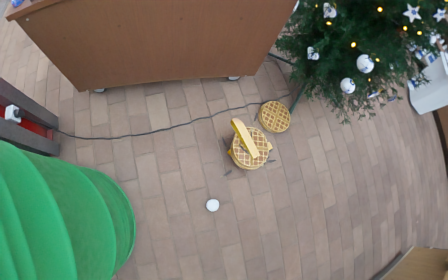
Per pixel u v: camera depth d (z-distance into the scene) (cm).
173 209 89.6
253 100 102.0
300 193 89.3
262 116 95.6
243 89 103.6
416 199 81.0
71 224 37.1
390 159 90.8
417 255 52.7
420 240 71.1
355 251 78.3
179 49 70.1
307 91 71.4
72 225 37.3
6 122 59.1
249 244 84.4
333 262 78.2
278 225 85.9
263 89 103.5
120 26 55.3
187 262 83.2
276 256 82.0
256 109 100.7
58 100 104.9
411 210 79.6
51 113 95.6
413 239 72.9
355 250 78.5
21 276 18.1
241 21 56.3
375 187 87.2
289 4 46.9
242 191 90.8
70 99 104.7
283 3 46.9
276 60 108.6
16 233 21.0
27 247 21.6
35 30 47.8
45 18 44.6
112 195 73.7
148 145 97.1
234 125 83.6
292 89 103.6
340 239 81.5
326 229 83.9
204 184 92.1
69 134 99.5
